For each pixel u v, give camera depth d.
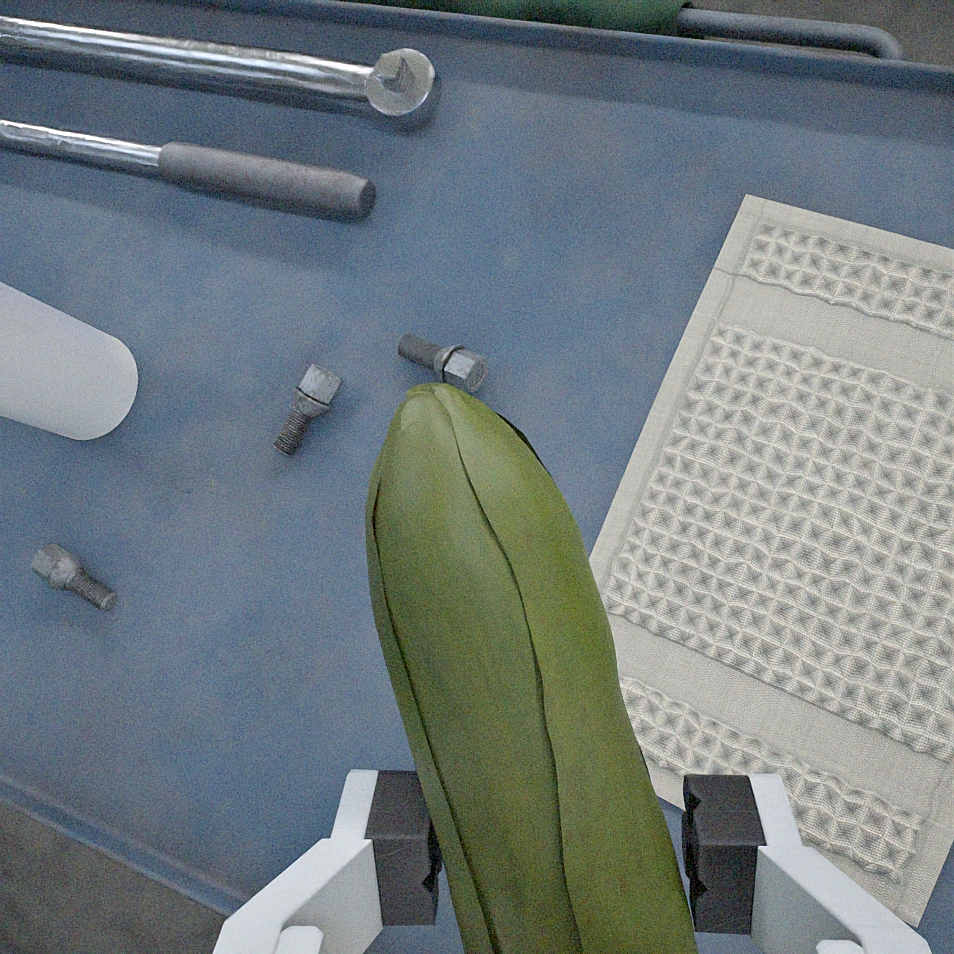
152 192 0.582
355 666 0.486
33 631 0.549
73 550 0.551
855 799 0.405
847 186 0.456
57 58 0.604
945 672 0.404
